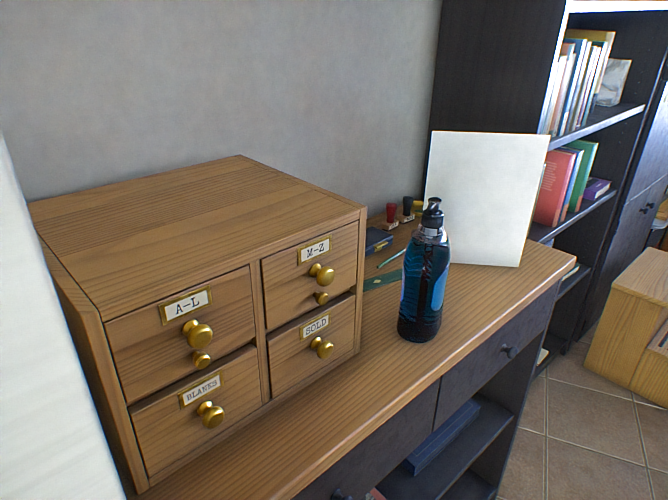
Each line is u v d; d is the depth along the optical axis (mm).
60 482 113
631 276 1728
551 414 1682
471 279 892
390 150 1135
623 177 1572
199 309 463
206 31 718
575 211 1417
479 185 861
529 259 961
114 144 686
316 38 864
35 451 105
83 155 662
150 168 737
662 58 1390
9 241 86
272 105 851
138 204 590
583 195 1519
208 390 513
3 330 91
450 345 721
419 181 1270
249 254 483
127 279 433
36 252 90
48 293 95
